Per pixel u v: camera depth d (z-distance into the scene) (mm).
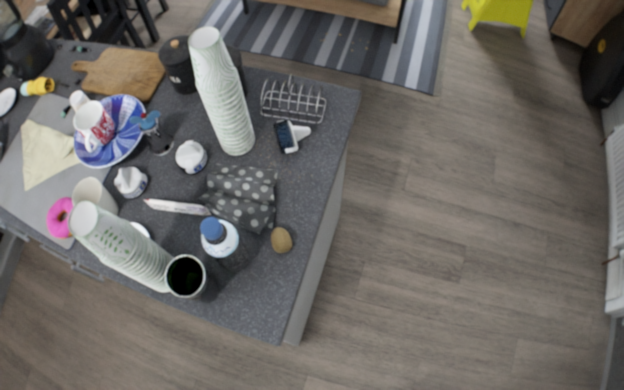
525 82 2141
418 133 1977
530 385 1458
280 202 843
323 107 942
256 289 768
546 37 2326
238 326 737
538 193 1843
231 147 855
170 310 1614
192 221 825
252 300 759
